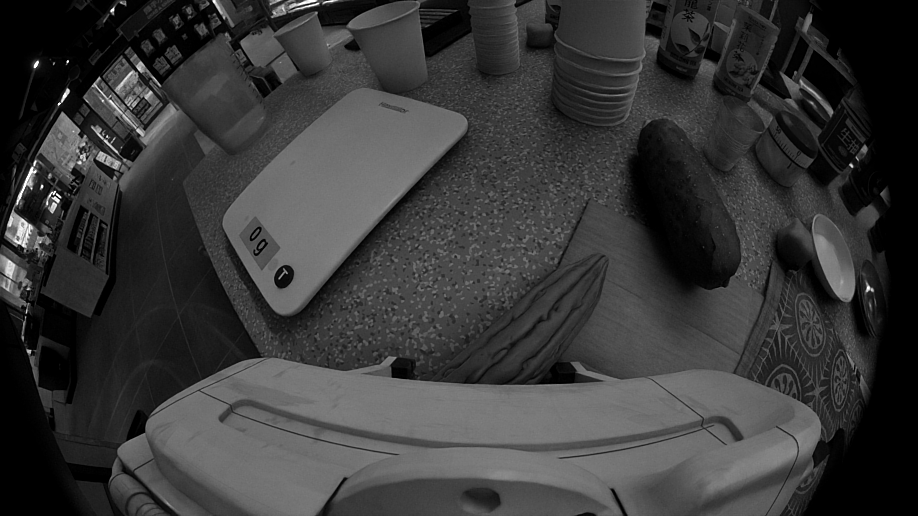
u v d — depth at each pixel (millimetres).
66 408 1312
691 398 62
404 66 267
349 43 408
